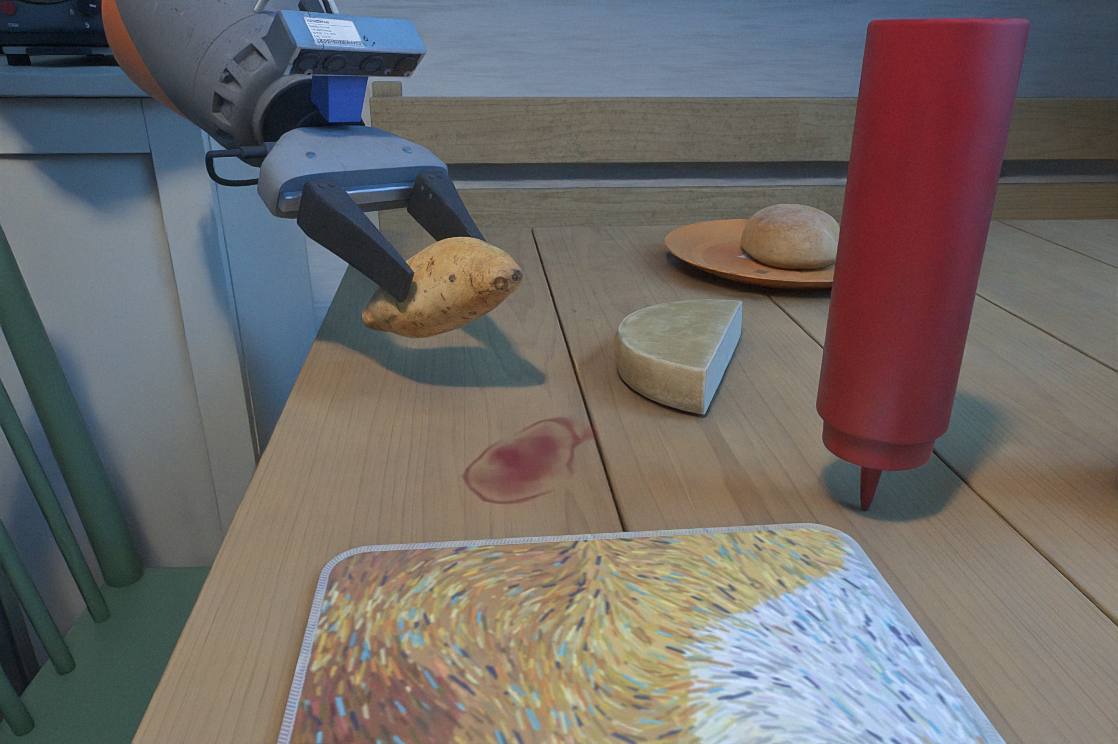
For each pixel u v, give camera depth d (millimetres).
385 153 503
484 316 611
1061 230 876
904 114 291
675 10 1258
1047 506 381
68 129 827
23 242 875
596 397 484
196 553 1055
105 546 755
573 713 261
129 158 851
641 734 254
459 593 314
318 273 1369
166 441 986
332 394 485
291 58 443
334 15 461
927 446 343
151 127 834
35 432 964
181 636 297
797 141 1308
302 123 492
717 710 263
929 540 356
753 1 1264
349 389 491
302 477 398
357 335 573
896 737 254
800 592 317
